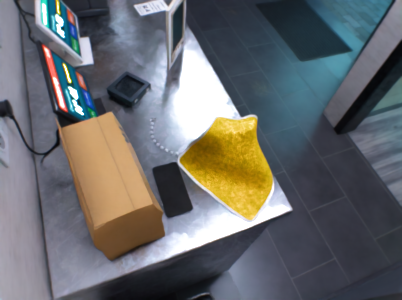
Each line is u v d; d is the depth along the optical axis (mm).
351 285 1441
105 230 506
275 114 2152
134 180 539
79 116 694
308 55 2552
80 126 588
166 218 736
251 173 760
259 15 2815
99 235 509
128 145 612
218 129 685
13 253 521
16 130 732
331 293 1472
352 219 1763
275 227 1691
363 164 1990
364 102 1805
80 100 751
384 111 2260
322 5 3037
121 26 1122
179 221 736
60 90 681
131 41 1080
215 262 1026
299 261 1599
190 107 936
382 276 1260
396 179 1950
